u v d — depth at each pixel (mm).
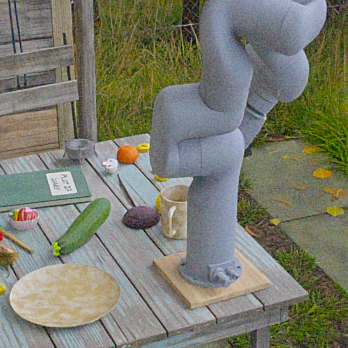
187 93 1662
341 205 3612
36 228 2092
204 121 1663
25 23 3455
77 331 1766
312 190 3716
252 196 3677
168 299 1855
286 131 4196
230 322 1863
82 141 2373
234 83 1606
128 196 2206
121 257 1988
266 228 3469
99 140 3977
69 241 1984
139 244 2033
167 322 1790
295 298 1864
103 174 2314
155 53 4892
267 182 3774
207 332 1850
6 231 2081
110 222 2114
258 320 1891
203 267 1863
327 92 4501
